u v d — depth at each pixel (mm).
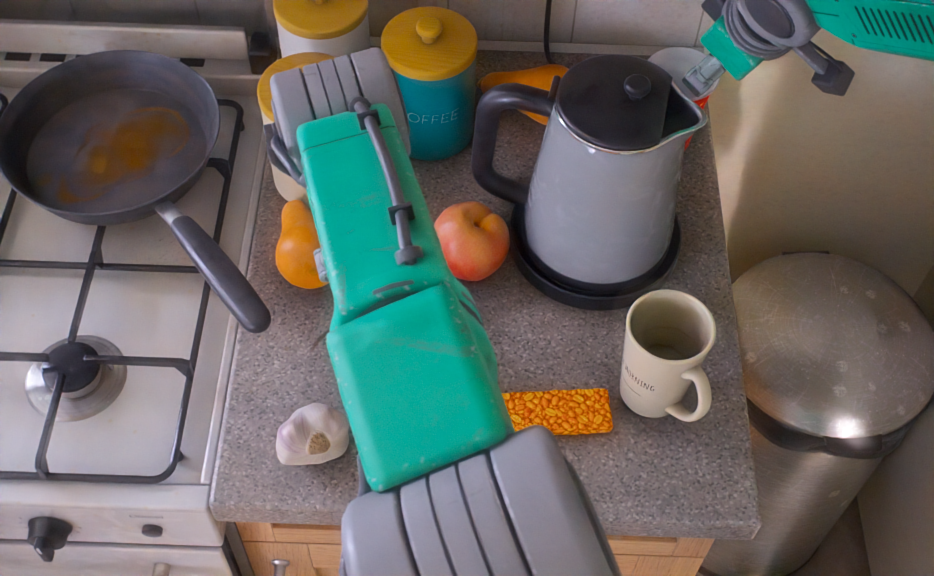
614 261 1114
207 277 1087
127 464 1094
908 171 1561
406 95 1193
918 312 1566
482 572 416
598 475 1057
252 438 1073
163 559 1161
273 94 671
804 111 1471
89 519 1090
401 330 488
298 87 669
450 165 1269
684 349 1075
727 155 1546
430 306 492
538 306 1163
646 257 1128
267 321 1056
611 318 1156
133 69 1299
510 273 1186
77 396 1132
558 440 1077
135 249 1239
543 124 1307
